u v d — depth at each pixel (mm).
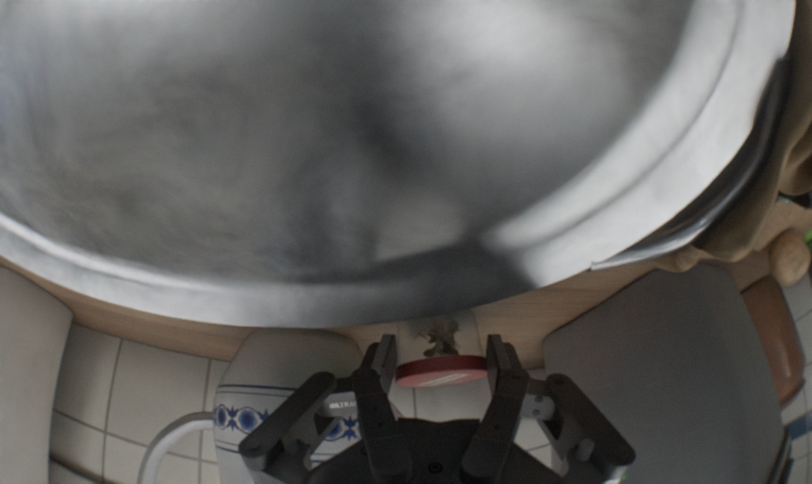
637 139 72
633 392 139
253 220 97
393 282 122
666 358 125
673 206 75
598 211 89
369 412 102
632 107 64
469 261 113
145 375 237
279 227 100
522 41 54
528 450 299
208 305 128
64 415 168
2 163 57
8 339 112
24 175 65
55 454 136
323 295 127
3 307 117
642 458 112
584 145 76
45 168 66
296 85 61
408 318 127
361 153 78
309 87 62
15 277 135
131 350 245
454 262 115
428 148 77
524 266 108
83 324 229
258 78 59
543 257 104
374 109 68
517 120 70
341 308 128
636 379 141
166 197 85
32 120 50
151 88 56
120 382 221
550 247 102
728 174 71
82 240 101
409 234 106
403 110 68
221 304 128
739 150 67
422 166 82
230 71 56
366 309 127
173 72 54
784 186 53
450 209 97
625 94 61
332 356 181
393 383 317
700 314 121
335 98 65
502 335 225
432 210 97
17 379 107
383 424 96
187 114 63
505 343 159
